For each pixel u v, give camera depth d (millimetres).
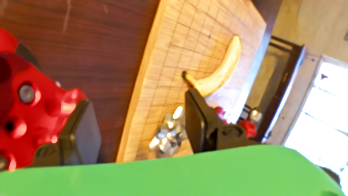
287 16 2531
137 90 265
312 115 2527
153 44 242
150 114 297
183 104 359
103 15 187
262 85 2899
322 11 2211
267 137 2504
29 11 131
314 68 2373
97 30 190
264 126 2333
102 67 217
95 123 113
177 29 256
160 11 231
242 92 677
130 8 207
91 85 216
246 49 480
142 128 298
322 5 2201
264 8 510
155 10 235
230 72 377
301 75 2504
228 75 375
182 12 247
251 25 440
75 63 189
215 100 466
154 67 257
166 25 237
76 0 157
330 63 2305
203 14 282
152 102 288
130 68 250
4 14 119
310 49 2381
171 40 257
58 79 181
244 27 414
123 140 293
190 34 282
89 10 172
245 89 691
